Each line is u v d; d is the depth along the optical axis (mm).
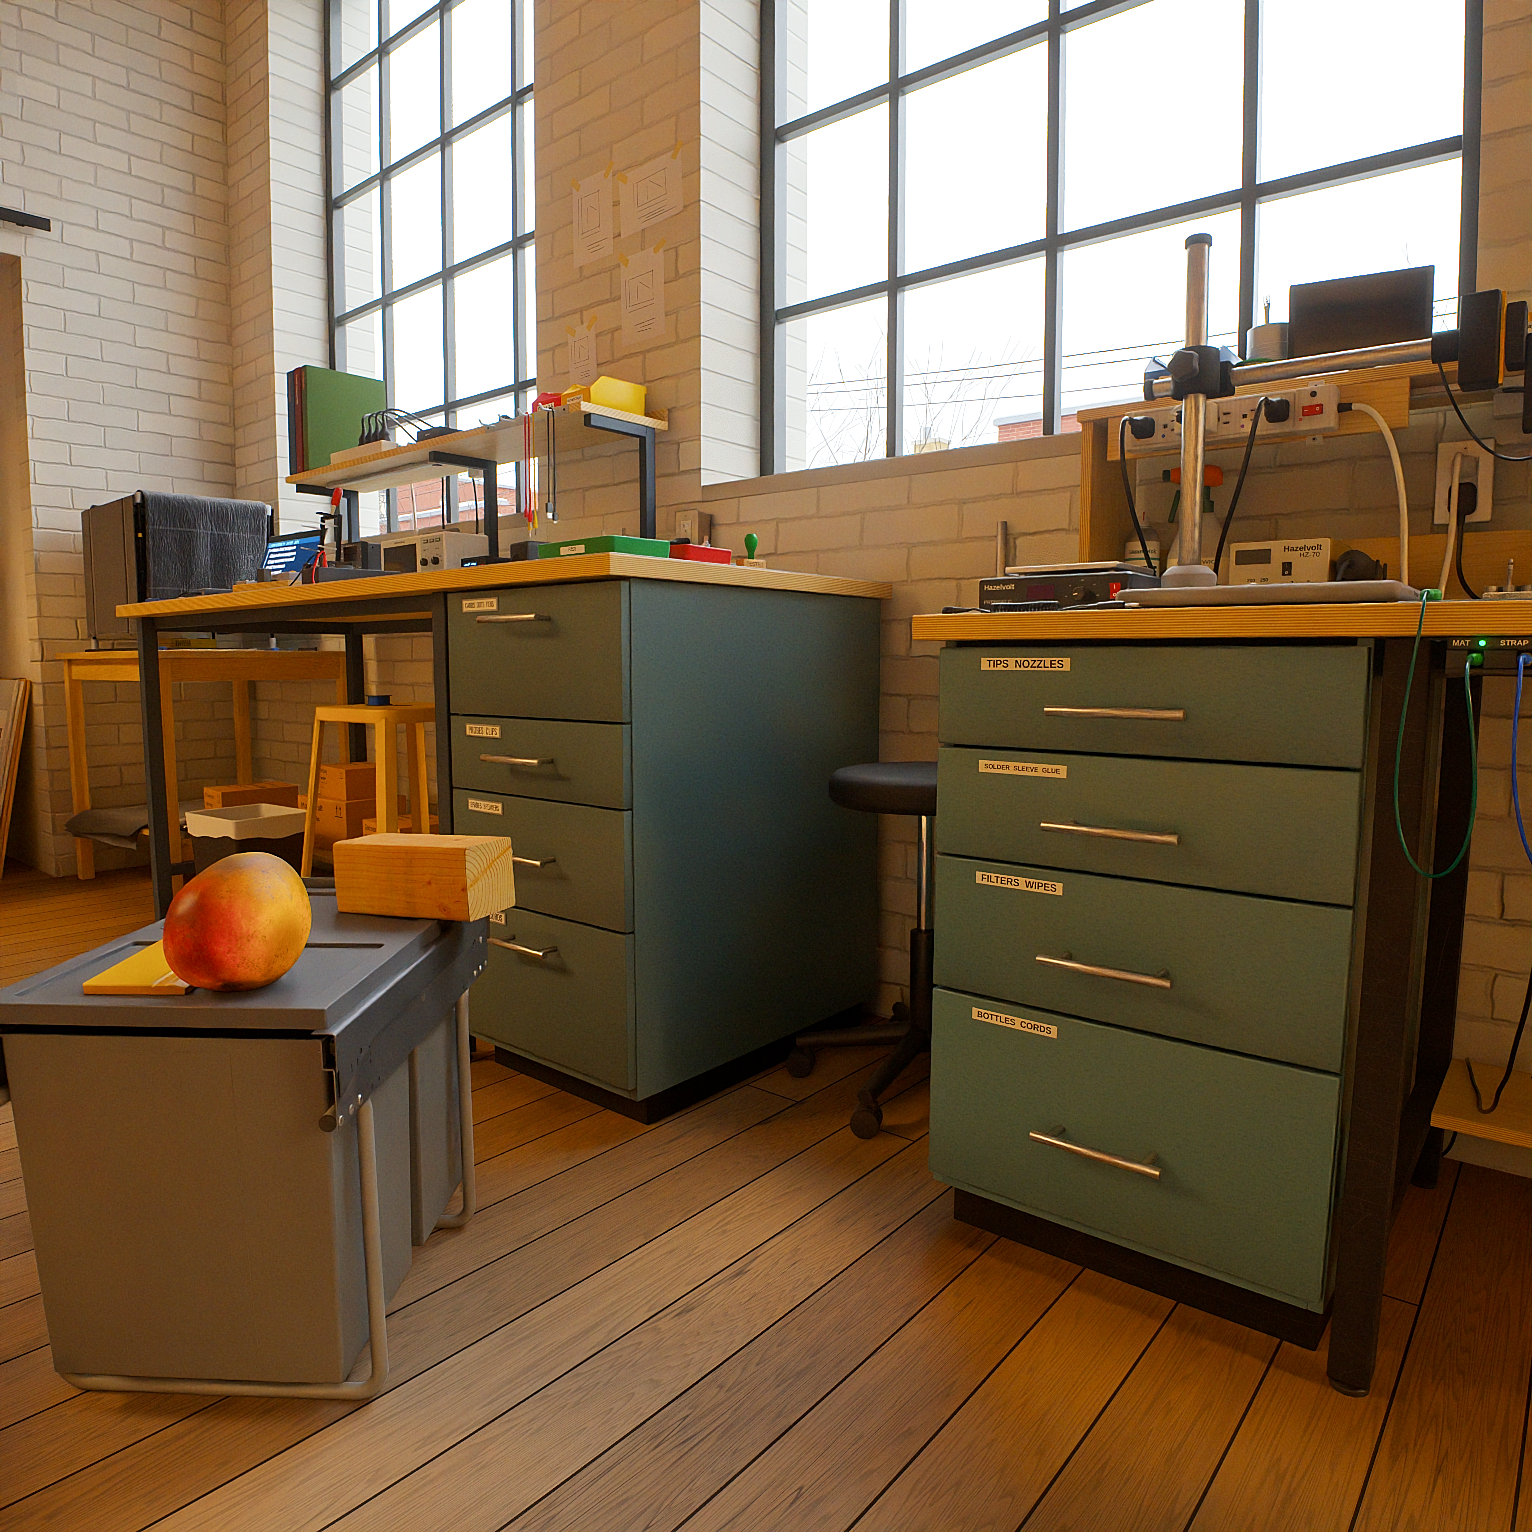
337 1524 862
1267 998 1038
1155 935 1108
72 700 3414
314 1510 877
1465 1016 1490
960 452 1943
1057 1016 1190
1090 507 1573
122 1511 866
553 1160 1533
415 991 1102
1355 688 964
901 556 2047
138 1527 850
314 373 2931
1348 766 974
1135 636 1069
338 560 2460
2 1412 979
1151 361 1526
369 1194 989
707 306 2344
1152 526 1728
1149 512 1729
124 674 3084
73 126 3365
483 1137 1606
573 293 2595
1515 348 969
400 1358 1083
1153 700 1089
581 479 2631
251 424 3778
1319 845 996
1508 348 972
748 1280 1233
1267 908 1032
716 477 2408
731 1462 942
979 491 1927
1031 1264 1263
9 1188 1415
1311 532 1573
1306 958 1012
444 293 3307
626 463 2522
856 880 2029
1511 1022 1453
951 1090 1289
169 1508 872
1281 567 1356
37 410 3365
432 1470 927
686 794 1639
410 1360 1080
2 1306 1148
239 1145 940
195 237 3703
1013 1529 863
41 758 3508
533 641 1642
